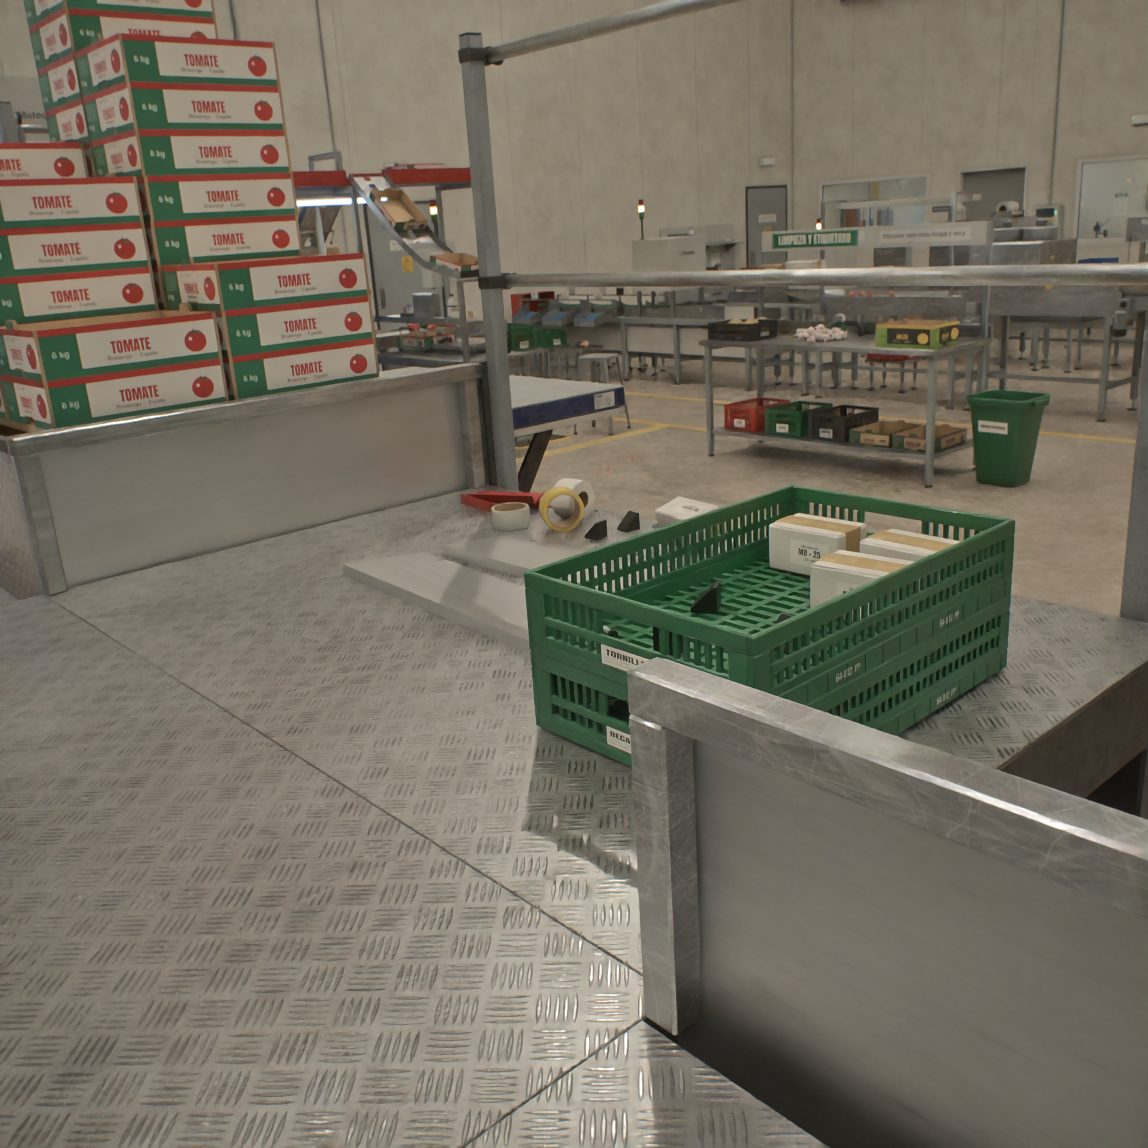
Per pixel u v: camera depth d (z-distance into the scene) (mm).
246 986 1060
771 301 10657
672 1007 947
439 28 12584
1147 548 1780
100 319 2621
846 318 17095
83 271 2593
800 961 867
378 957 1090
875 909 794
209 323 2502
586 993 1019
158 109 2637
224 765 1515
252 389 2600
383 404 2835
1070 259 8885
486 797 1383
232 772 1494
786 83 16695
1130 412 8799
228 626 2070
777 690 1259
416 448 2928
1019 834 645
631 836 1274
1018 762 1418
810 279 2191
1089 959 674
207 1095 927
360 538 2617
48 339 2279
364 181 8782
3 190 2449
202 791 1447
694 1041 998
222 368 2542
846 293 10565
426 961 1079
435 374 2874
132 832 1356
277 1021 1009
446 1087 918
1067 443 7862
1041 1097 726
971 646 1564
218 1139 880
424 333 9342
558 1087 910
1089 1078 695
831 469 7553
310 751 1540
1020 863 649
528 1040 965
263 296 2575
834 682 1336
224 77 2727
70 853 1318
